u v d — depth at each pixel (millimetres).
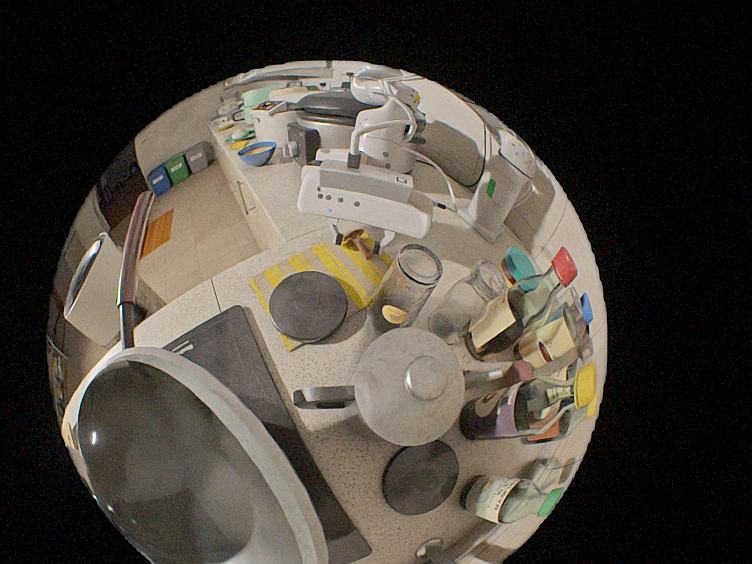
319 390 174
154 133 881
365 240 374
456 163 459
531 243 382
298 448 261
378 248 339
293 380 298
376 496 244
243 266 362
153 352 155
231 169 906
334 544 212
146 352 155
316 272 335
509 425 164
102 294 297
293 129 340
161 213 1717
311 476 249
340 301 317
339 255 362
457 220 415
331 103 234
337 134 309
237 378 290
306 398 176
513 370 254
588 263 148
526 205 320
